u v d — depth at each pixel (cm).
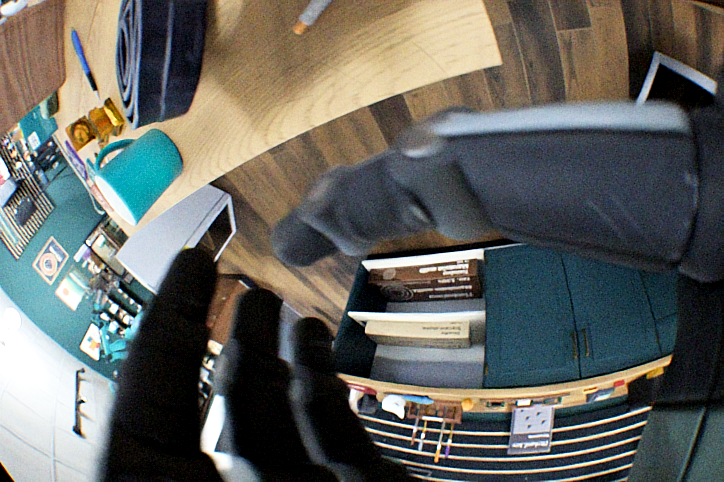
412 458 92.4
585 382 53.9
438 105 89.2
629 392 50.4
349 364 129.2
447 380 121.5
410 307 172.0
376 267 161.2
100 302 256.6
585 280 82.1
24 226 121.5
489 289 106.2
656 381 35.1
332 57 13.9
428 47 12.3
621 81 54.3
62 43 11.7
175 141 22.8
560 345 70.8
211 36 13.6
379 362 149.4
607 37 46.5
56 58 12.3
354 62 13.9
